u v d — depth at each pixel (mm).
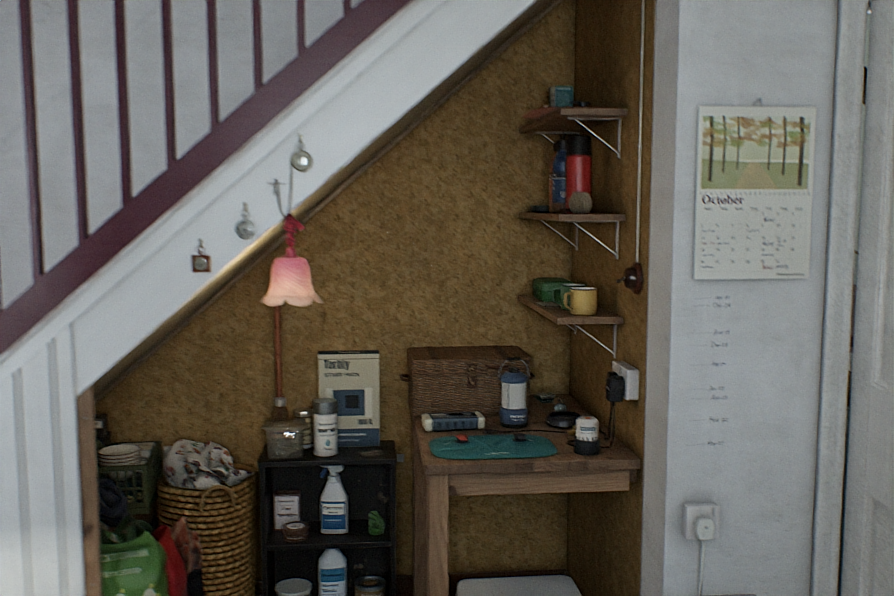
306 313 3156
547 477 2438
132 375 3122
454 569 3315
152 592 2361
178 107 3038
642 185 2396
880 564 2095
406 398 3225
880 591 2094
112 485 2760
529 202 3188
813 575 2286
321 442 2959
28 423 2205
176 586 2545
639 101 2415
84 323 2202
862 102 2164
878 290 2104
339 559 3063
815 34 2145
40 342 2185
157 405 3142
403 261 3169
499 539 3319
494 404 2926
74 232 3052
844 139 2164
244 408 3173
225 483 3155
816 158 2180
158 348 3120
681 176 2152
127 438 3145
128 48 3002
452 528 3297
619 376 2473
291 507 3073
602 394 2823
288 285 2225
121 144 2145
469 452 2475
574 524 3222
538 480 2436
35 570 2248
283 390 3179
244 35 3033
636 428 2472
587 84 2971
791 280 2209
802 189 2178
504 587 2682
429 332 3206
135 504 2821
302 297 2229
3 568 2239
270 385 3173
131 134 3034
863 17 2137
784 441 2254
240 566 2942
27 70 2106
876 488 2103
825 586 2294
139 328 2216
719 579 2280
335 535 3036
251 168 2191
